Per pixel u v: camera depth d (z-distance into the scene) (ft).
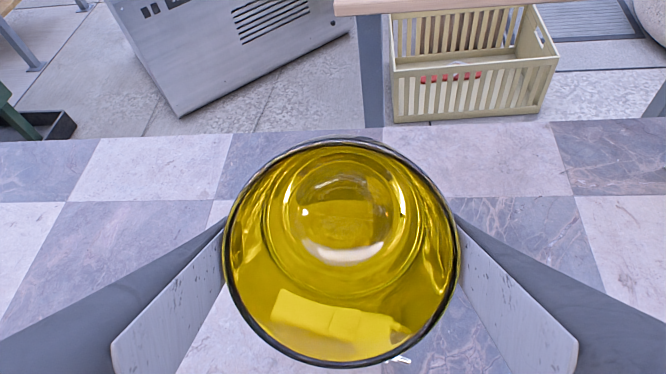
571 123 1.422
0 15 6.175
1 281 1.347
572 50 5.340
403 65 5.581
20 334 0.238
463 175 1.352
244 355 1.098
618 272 1.096
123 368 0.241
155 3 4.306
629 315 0.246
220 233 0.444
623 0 5.806
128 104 5.929
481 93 4.552
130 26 4.320
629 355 0.210
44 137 5.262
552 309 0.267
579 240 1.164
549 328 0.253
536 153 1.365
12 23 7.970
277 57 5.612
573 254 1.142
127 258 1.334
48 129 5.767
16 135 5.783
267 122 5.304
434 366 1.019
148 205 1.457
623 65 5.052
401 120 4.926
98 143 1.694
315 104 5.387
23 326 1.238
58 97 6.270
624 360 0.208
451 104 5.014
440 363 1.021
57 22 7.743
